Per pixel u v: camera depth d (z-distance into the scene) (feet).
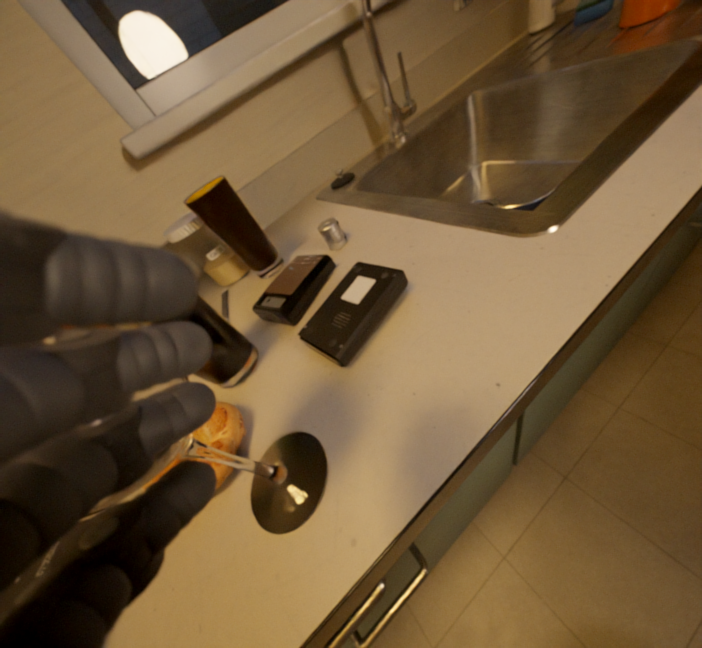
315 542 0.548
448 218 1.070
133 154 1.326
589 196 0.840
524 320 0.669
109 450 0.167
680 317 3.062
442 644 2.262
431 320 0.790
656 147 0.862
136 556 0.172
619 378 2.933
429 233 1.075
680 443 2.436
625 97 1.444
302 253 1.440
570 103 1.627
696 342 2.856
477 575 2.432
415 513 0.510
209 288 1.668
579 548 2.288
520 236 0.853
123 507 0.189
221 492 0.712
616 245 0.697
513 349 0.634
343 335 0.778
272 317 1.046
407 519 0.509
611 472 2.499
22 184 1.288
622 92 1.441
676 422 2.533
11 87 1.156
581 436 2.753
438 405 0.622
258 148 1.774
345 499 0.576
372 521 0.530
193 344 0.185
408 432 0.611
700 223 1.443
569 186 0.899
